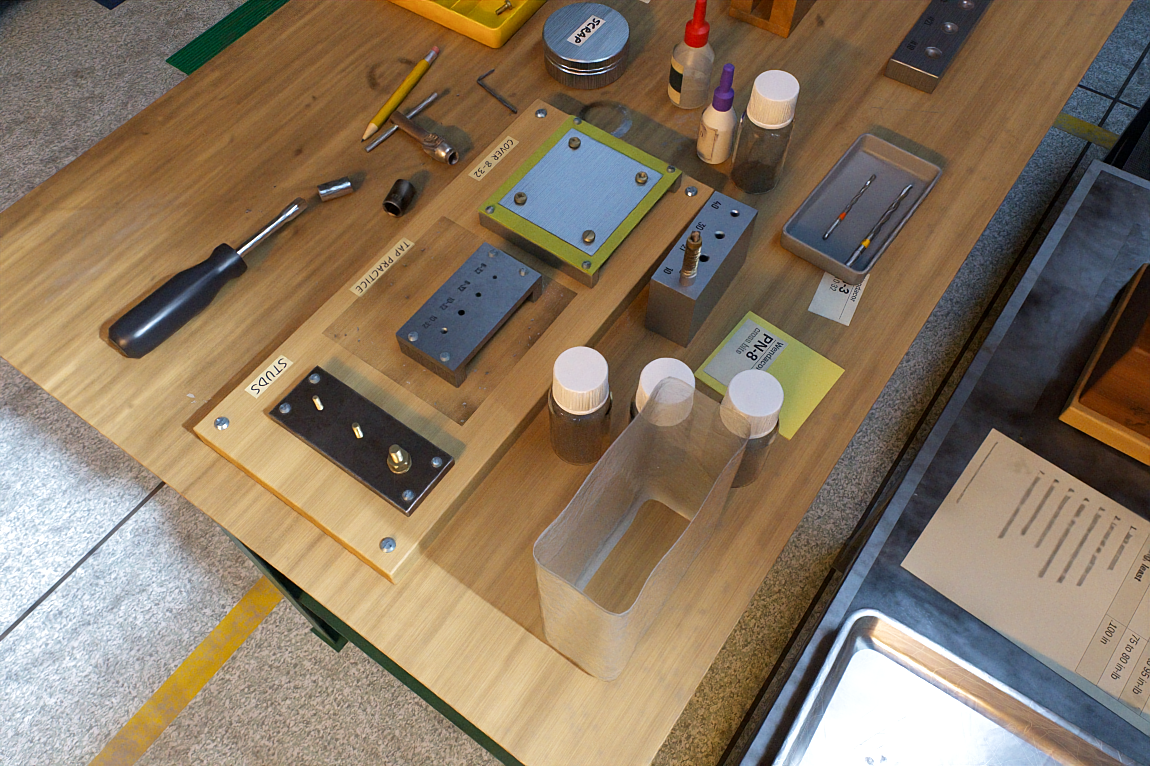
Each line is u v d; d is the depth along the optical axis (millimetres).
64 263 595
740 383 453
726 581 485
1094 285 682
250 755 1264
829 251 595
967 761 513
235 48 700
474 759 1260
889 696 530
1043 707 505
